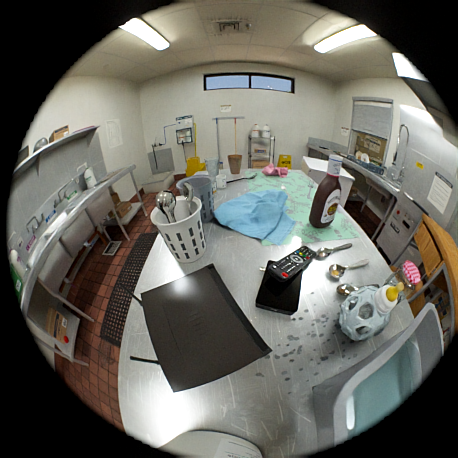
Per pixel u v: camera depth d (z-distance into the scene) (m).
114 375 0.391
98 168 1.354
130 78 1.131
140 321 0.218
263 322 0.240
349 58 0.614
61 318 0.337
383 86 0.702
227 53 1.235
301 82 1.941
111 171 1.569
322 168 1.250
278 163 3.048
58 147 0.464
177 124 2.399
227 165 3.268
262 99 2.287
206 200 0.431
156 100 1.995
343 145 2.489
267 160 3.240
